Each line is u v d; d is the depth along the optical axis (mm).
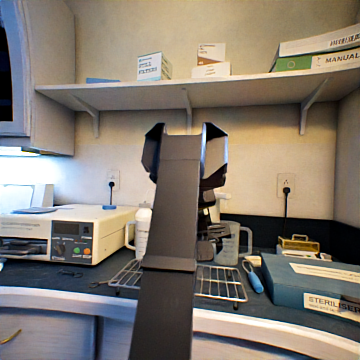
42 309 611
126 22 1223
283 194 1068
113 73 1238
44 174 1319
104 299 560
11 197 1230
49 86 993
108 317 576
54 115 1128
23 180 1345
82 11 1270
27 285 629
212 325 505
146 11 1202
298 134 1062
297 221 1044
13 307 626
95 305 559
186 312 155
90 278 676
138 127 1211
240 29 1112
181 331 150
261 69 1093
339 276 628
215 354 524
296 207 1063
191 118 1148
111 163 1241
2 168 1371
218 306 544
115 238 870
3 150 1160
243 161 1107
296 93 954
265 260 724
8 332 625
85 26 1268
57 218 766
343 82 866
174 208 191
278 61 829
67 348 594
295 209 1063
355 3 1033
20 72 978
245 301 521
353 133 915
